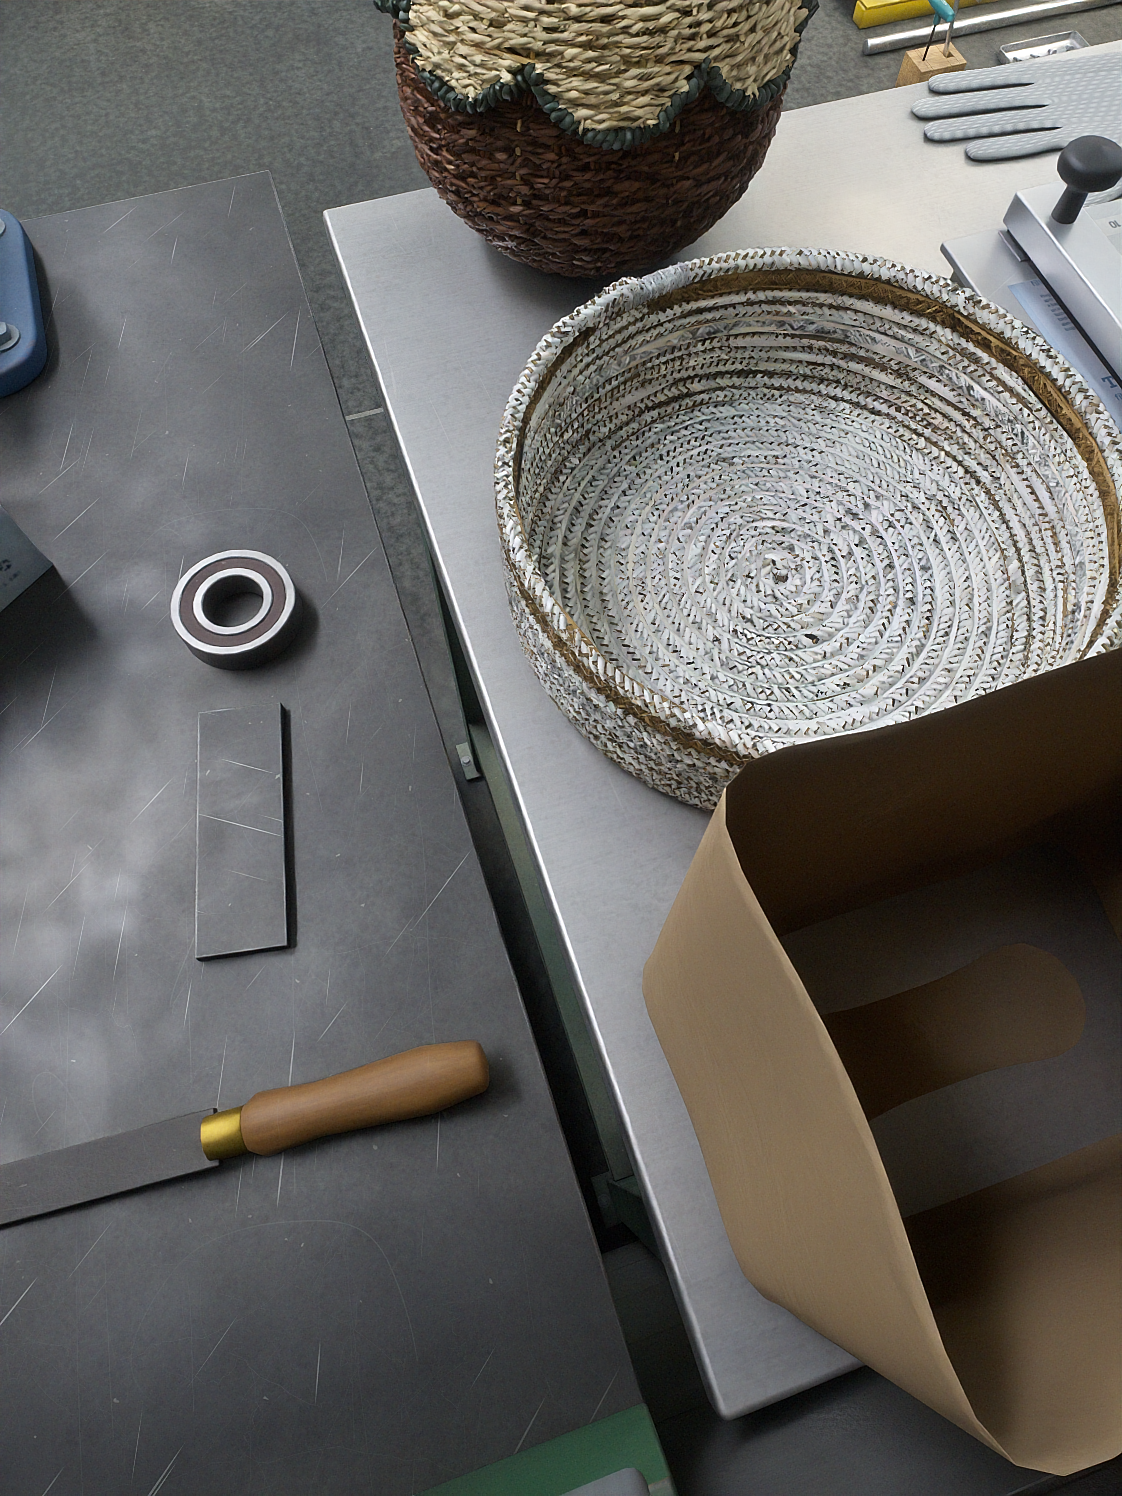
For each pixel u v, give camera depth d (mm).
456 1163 380
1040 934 439
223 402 541
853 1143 195
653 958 371
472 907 422
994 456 524
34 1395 347
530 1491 294
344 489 516
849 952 435
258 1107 366
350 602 487
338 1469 339
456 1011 404
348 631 480
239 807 435
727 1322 375
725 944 241
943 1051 417
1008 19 2161
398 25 511
